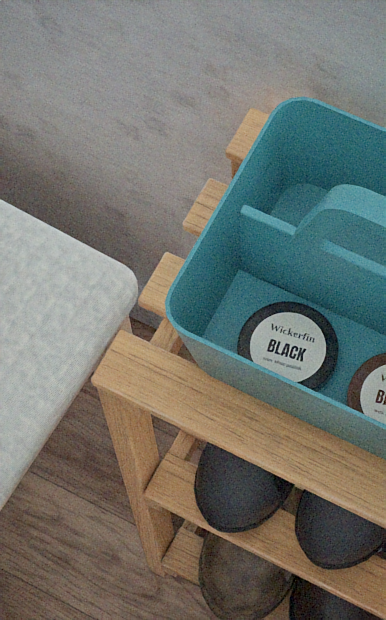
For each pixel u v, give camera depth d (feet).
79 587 5.226
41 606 5.202
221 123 3.998
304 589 4.629
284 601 4.878
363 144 3.343
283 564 4.056
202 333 3.408
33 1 3.929
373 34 3.265
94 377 3.387
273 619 4.853
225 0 3.448
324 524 3.897
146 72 3.958
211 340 3.405
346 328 3.403
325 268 3.225
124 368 3.394
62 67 4.187
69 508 5.356
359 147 3.360
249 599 4.649
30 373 3.969
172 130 4.185
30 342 4.009
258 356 3.321
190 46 3.718
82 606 5.196
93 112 4.344
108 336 4.076
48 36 4.063
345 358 3.370
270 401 3.281
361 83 3.466
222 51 3.660
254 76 3.688
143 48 3.850
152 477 4.183
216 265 3.318
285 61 3.551
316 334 3.339
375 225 2.883
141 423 3.774
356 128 3.308
